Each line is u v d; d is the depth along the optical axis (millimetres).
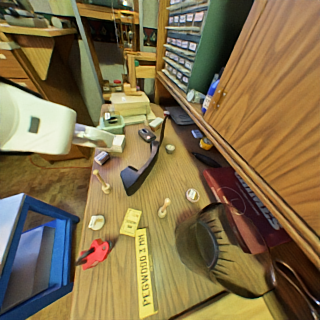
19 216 412
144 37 1037
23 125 126
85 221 264
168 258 233
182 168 395
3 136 119
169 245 248
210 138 263
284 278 228
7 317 302
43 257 530
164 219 281
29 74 596
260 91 154
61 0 699
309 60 110
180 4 372
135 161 397
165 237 257
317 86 108
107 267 217
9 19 469
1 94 113
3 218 389
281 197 152
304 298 206
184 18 334
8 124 118
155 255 234
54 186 966
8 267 336
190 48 326
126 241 246
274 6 129
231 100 198
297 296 213
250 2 256
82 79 1146
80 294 192
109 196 307
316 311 195
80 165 1131
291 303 207
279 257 251
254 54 154
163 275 216
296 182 132
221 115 224
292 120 128
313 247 129
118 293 197
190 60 337
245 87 172
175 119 610
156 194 323
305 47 112
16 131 125
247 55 163
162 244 248
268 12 134
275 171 150
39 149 132
